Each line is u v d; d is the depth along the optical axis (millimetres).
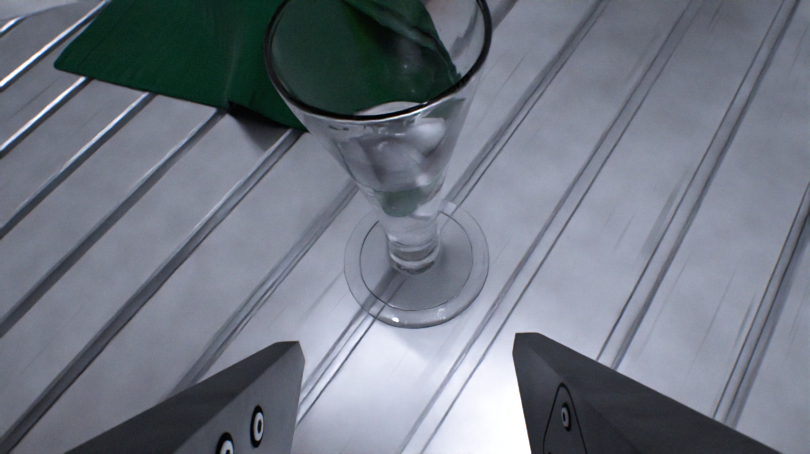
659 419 74
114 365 271
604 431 75
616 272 273
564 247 282
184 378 268
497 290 274
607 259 277
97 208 319
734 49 339
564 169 306
